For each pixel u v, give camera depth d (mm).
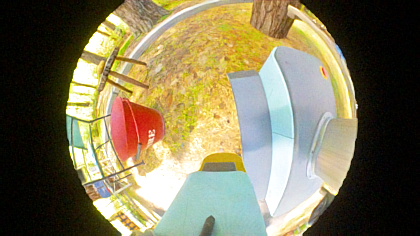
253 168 217
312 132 90
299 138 99
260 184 210
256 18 225
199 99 387
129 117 197
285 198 95
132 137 200
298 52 87
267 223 270
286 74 104
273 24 184
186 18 417
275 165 179
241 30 335
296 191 88
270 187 184
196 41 390
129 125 191
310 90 89
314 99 87
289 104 116
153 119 338
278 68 117
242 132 224
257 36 317
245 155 222
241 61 346
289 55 96
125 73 525
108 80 217
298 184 90
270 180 196
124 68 467
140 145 218
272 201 140
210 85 374
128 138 181
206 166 61
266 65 156
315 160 69
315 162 68
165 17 467
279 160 160
